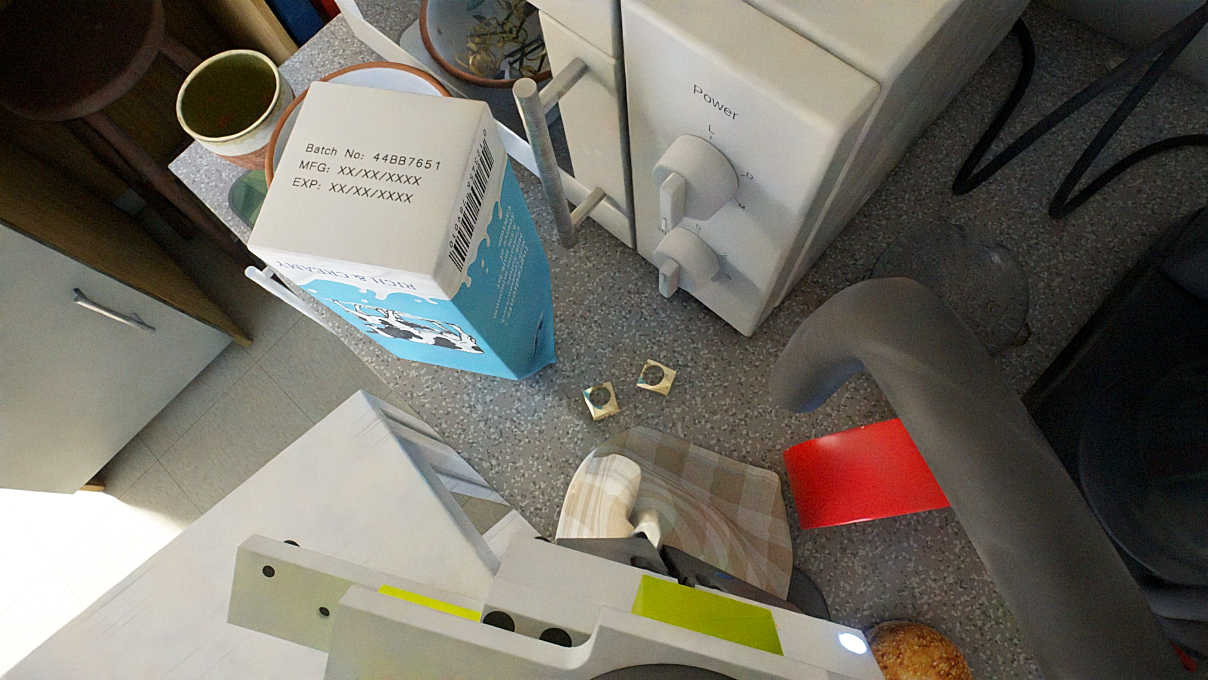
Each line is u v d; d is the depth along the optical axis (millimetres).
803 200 288
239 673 421
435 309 278
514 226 328
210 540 450
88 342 1163
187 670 424
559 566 150
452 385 504
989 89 541
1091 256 489
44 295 1045
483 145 267
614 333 505
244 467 1443
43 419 1192
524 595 135
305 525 447
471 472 693
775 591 382
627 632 116
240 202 572
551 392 495
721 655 116
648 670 115
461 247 262
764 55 253
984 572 429
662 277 395
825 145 248
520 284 357
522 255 352
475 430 491
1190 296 434
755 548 407
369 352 519
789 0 258
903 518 444
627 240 499
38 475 1265
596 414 478
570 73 330
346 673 123
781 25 257
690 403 483
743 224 345
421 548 435
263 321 1552
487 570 427
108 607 442
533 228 364
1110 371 423
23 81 1035
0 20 1081
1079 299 480
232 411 1488
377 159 258
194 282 1587
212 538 450
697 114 295
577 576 148
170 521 1420
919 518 443
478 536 476
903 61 246
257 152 525
